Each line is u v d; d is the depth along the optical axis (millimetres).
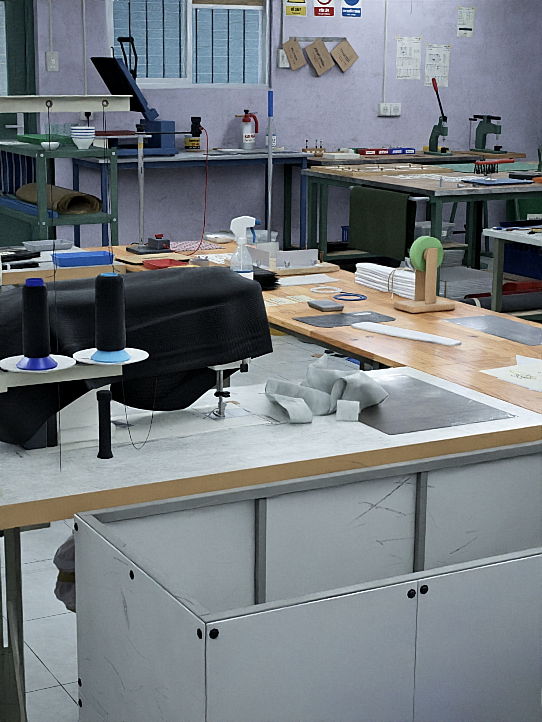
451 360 3267
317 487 2431
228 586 2407
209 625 1812
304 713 1917
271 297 4090
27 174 7043
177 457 2460
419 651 1996
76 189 8635
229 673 1842
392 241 6667
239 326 2643
